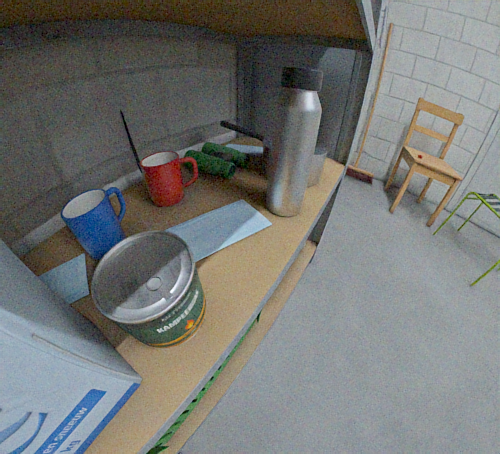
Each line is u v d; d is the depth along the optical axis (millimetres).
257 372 568
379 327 670
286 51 521
